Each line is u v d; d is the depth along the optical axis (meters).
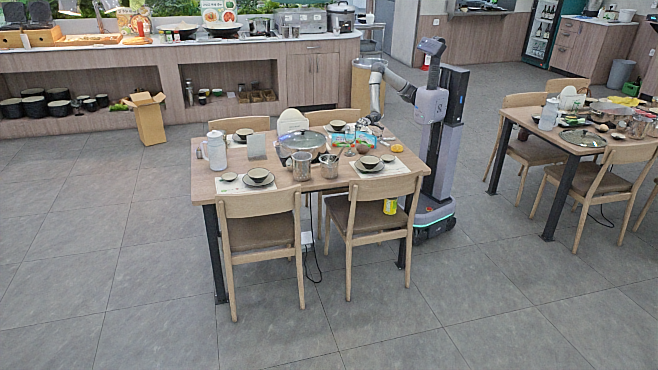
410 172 2.146
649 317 2.352
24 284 2.523
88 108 4.562
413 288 2.531
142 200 3.371
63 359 2.070
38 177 3.684
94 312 2.337
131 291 2.482
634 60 6.253
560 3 6.676
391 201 2.379
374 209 2.473
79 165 3.894
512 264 2.736
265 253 2.181
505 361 2.089
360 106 4.930
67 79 4.747
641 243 2.949
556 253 2.841
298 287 2.323
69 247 2.837
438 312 2.366
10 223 3.072
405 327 2.270
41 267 2.658
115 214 3.191
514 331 2.254
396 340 2.194
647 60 6.068
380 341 2.187
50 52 4.129
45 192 3.462
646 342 2.201
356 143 2.622
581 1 6.763
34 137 4.446
